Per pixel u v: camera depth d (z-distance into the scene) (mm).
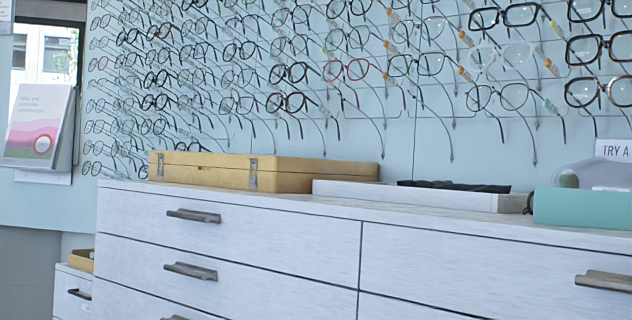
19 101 2551
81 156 2518
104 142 2490
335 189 1385
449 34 1481
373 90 1566
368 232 1046
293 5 1836
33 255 2816
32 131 2495
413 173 1534
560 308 828
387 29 1603
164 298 1446
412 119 1542
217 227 1312
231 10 1914
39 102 2524
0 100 2629
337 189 1381
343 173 1521
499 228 887
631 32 1079
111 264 1590
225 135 2022
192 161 1586
